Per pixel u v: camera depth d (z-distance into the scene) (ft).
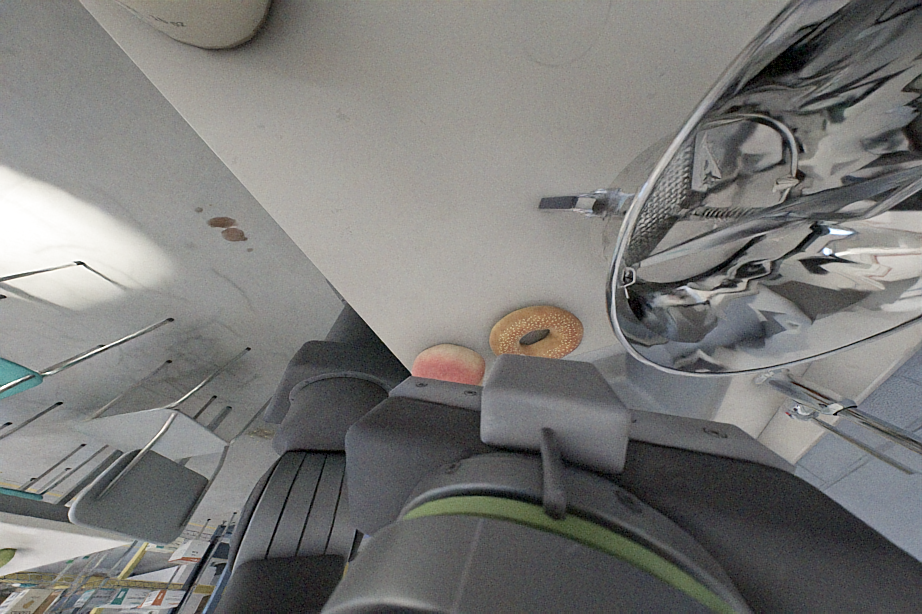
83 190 2.799
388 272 0.757
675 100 0.576
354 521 0.244
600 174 0.655
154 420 3.155
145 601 6.167
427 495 0.167
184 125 2.568
